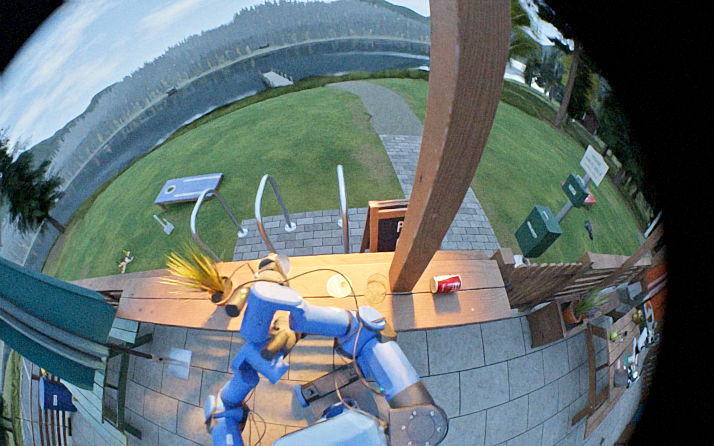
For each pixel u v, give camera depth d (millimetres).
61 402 1499
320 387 1433
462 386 1314
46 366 502
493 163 2336
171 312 938
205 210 2938
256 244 2394
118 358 2105
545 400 888
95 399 1100
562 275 713
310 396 1397
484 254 781
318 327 460
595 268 460
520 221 1795
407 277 654
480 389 1245
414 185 409
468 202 2088
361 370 1488
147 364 1985
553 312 946
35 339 446
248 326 418
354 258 915
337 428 348
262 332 427
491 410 1119
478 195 2105
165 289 1015
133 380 1919
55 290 605
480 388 1249
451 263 763
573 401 649
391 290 762
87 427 1640
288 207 2561
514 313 1414
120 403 1435
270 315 412
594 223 1231
